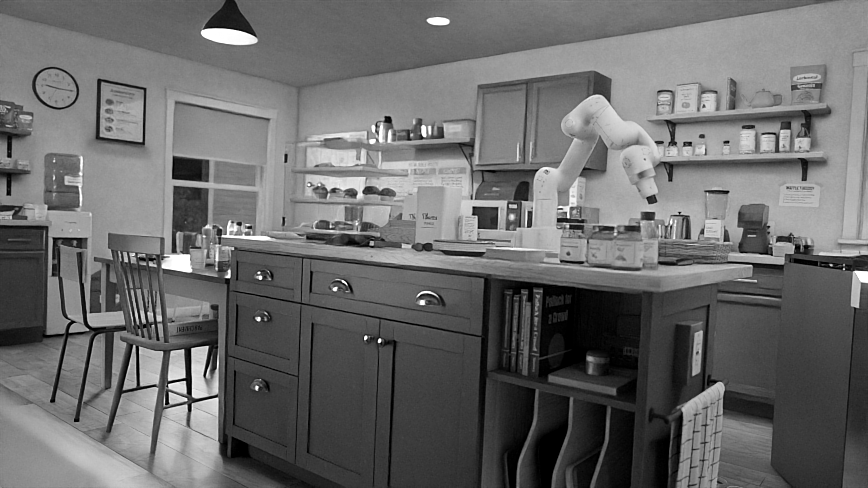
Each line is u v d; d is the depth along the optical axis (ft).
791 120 12.578
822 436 7.471
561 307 5.894
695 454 5.248
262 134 21.377
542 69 16.161
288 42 16.721
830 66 12.152
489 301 5.750
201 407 10.546
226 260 9.426
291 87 22.183
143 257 10.746
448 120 17.095
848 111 11.969
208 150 19.842
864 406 6.914
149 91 18.244
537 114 15.061
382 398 6.534
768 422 11.152
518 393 6.249
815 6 12.307
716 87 13.476
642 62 14.499
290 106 22.200
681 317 5.461
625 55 14.756
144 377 12.254
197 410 10.376
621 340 6.212
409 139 18.533
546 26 14.409
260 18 14.776
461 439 5.882
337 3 13.499
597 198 15.216
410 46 16.574
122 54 17.585
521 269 5.384
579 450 5.753
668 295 5.076
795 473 8.151
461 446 5.883
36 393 10.906
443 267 5.927
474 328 5.782
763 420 11.260
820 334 7.657
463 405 5.866
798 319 8.300
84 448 8.532
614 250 4.975
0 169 14.789
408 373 6.337
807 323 8.027
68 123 16.610
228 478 7.777
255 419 8.001
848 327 6.998
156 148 18.511
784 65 12.653
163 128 18.639
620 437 5.578
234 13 10.533
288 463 7.977
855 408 6.929
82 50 16.768
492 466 5.952
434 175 18.423
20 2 14.399
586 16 13.607
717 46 13.460
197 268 9.825
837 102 12.081
